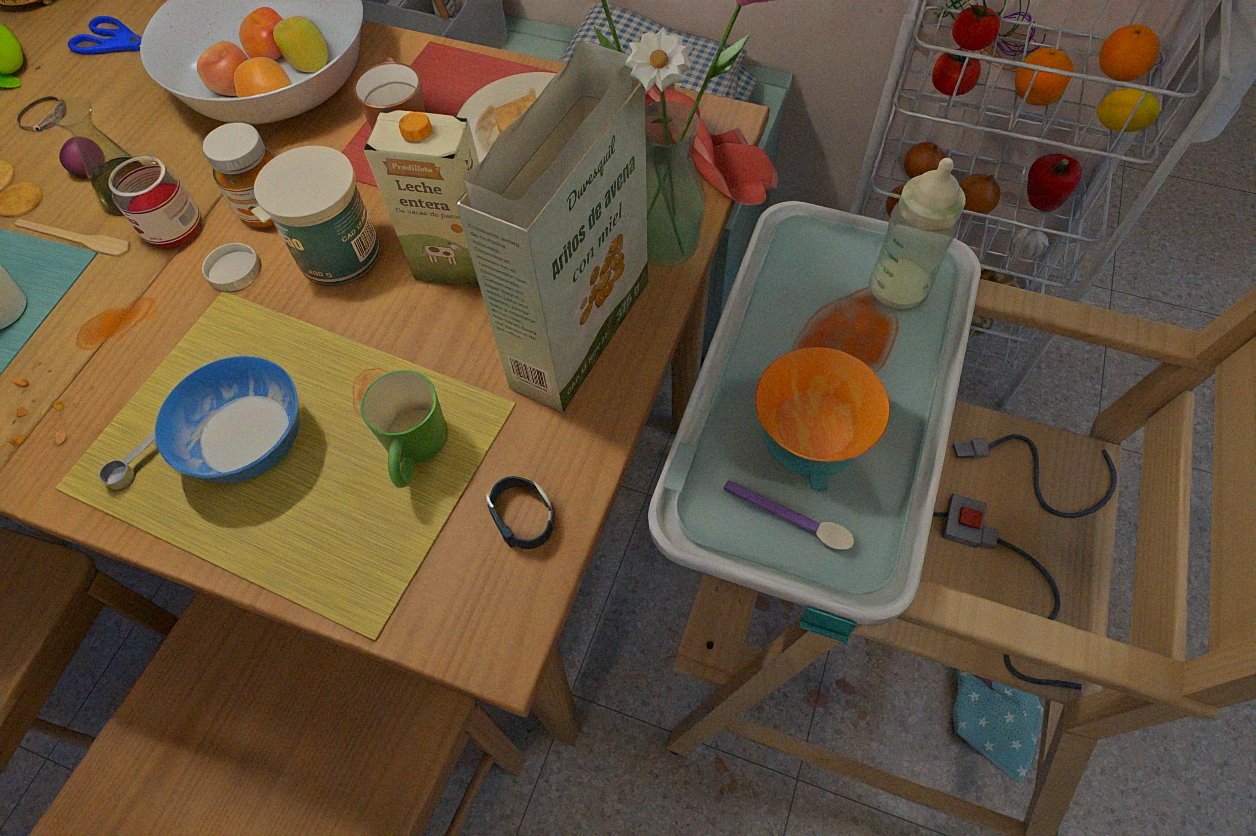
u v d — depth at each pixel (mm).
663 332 910
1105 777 1356
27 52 1193
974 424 1060
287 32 1082
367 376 891
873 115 1571
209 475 775
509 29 1645
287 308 945
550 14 1636
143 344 926
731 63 783
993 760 1371
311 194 870
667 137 797
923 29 1400
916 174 1491
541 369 807
